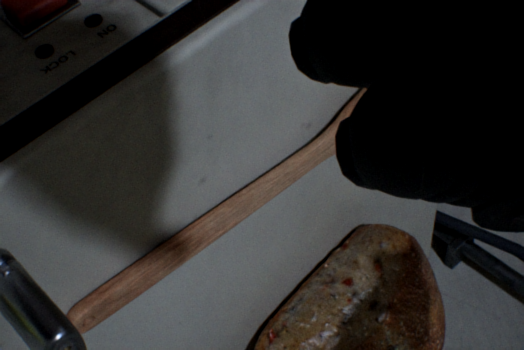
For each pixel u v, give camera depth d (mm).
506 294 952
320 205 519
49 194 326
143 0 379
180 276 441
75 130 317
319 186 502
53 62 352
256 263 500
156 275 403
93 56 351
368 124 76
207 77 357
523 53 88
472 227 908
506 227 88
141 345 454
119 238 379
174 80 342
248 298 522
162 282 431
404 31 83
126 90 327
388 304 533
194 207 411
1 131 317
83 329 386
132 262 399
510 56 87
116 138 336
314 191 501
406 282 537
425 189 77
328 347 522
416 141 73
